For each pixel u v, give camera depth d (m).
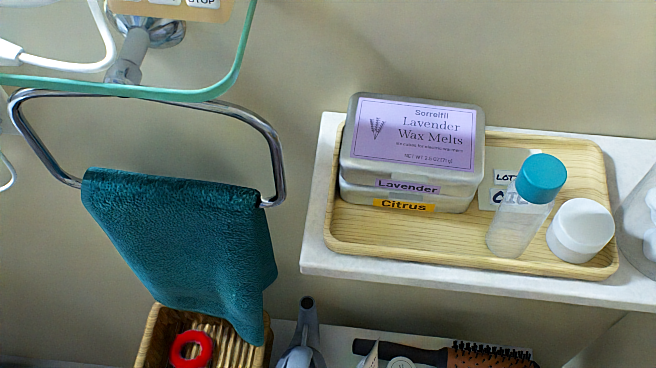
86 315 1.070
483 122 0.416
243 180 0.609
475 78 0.445
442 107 0.422
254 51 0.447
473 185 0.395
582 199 0.407
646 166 0.465
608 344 0.833
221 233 0.540
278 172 0.469
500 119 0.481
